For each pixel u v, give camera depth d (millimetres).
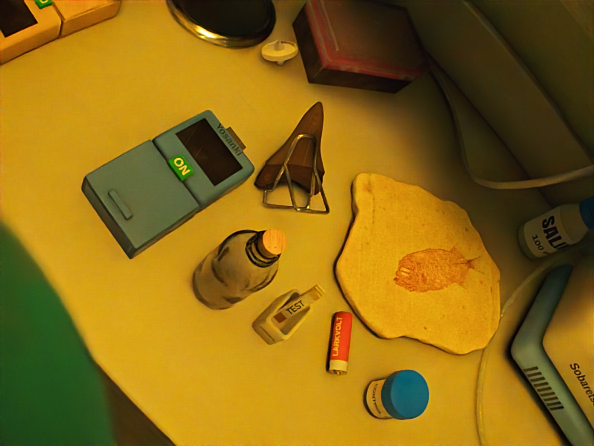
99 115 377
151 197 349
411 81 529
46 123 352
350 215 460
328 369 387
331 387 389
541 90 557
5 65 349
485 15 559
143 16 430
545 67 549
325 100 498
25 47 351
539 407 494
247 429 345
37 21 348
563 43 517
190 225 383
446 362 453
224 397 346
